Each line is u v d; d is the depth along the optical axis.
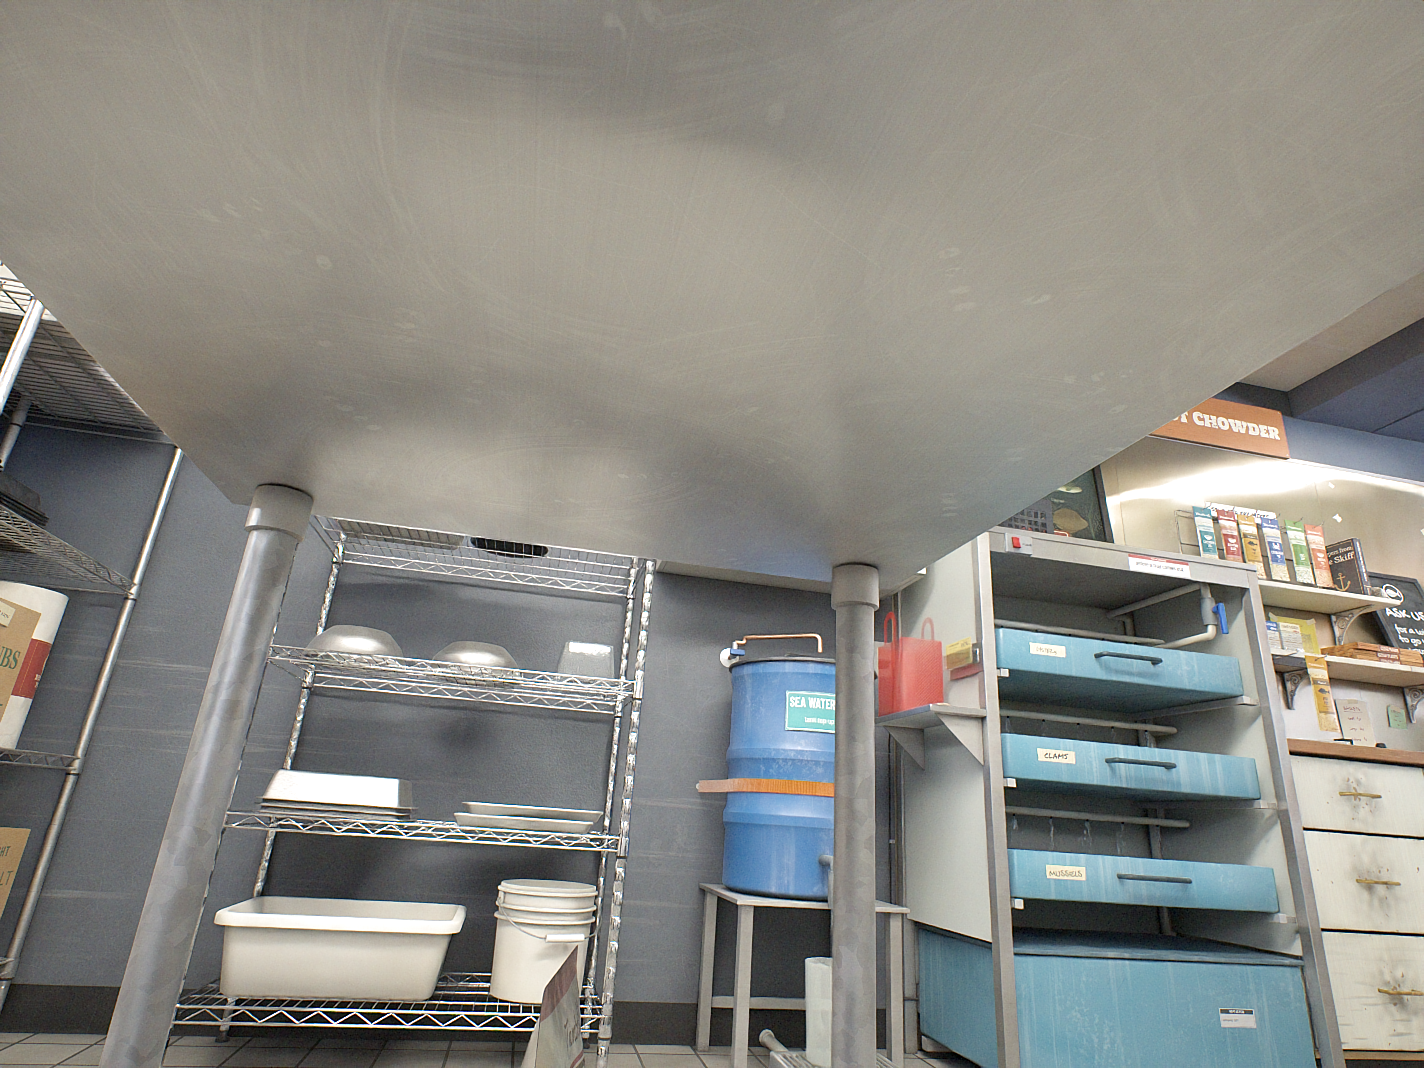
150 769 2.061
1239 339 0.451
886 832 2.421
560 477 0.702
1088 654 2.192
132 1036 0.610
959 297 0.432
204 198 0.399
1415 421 3.324
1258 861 2.213
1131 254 0.393
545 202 0.386
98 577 2.102
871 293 0.434
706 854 2.288
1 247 0.447
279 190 0.390
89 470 2.266
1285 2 0.273
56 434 2.278
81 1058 1.698
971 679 2.139
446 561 2.401
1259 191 0.350
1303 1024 1.978
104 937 1.927
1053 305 0.434
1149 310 0.432
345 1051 1.869
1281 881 2.139
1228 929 2.276
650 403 0.566
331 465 0.711
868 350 0.486
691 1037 2.127
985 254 0.399
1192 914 2.403
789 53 0.303
